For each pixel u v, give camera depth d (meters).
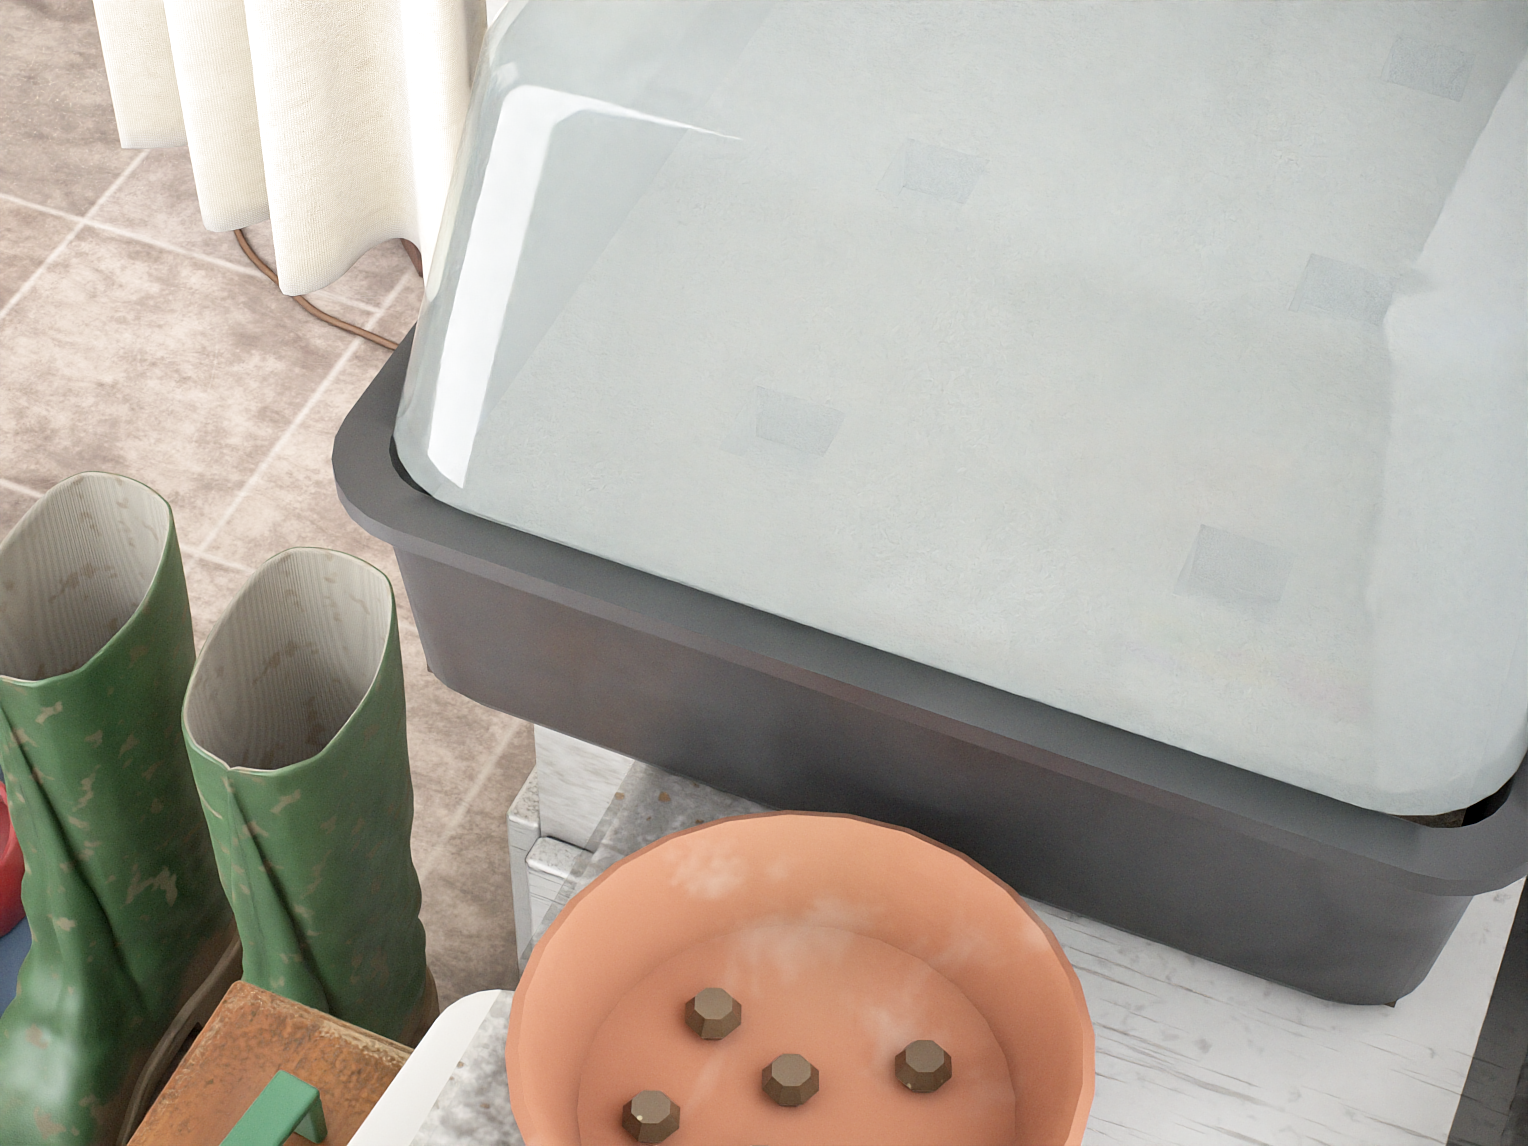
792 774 0.418
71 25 2.209
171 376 1.915
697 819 0.434
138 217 2.036
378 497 0.411
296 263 1.702
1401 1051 0.395
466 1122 0.397
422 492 0.434
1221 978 0.407
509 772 1.660
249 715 1.337
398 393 0.426
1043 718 0.375
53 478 1.851
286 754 1.380
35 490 1.844
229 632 1.288
